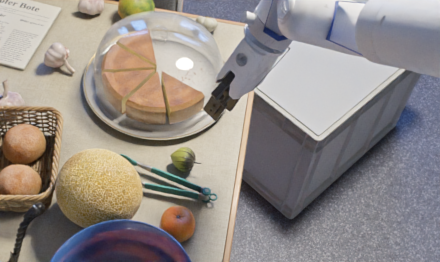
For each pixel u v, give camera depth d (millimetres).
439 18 649
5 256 1083
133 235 1053
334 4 873
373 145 2248
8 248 1093
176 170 1223
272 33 958
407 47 685
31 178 1125
